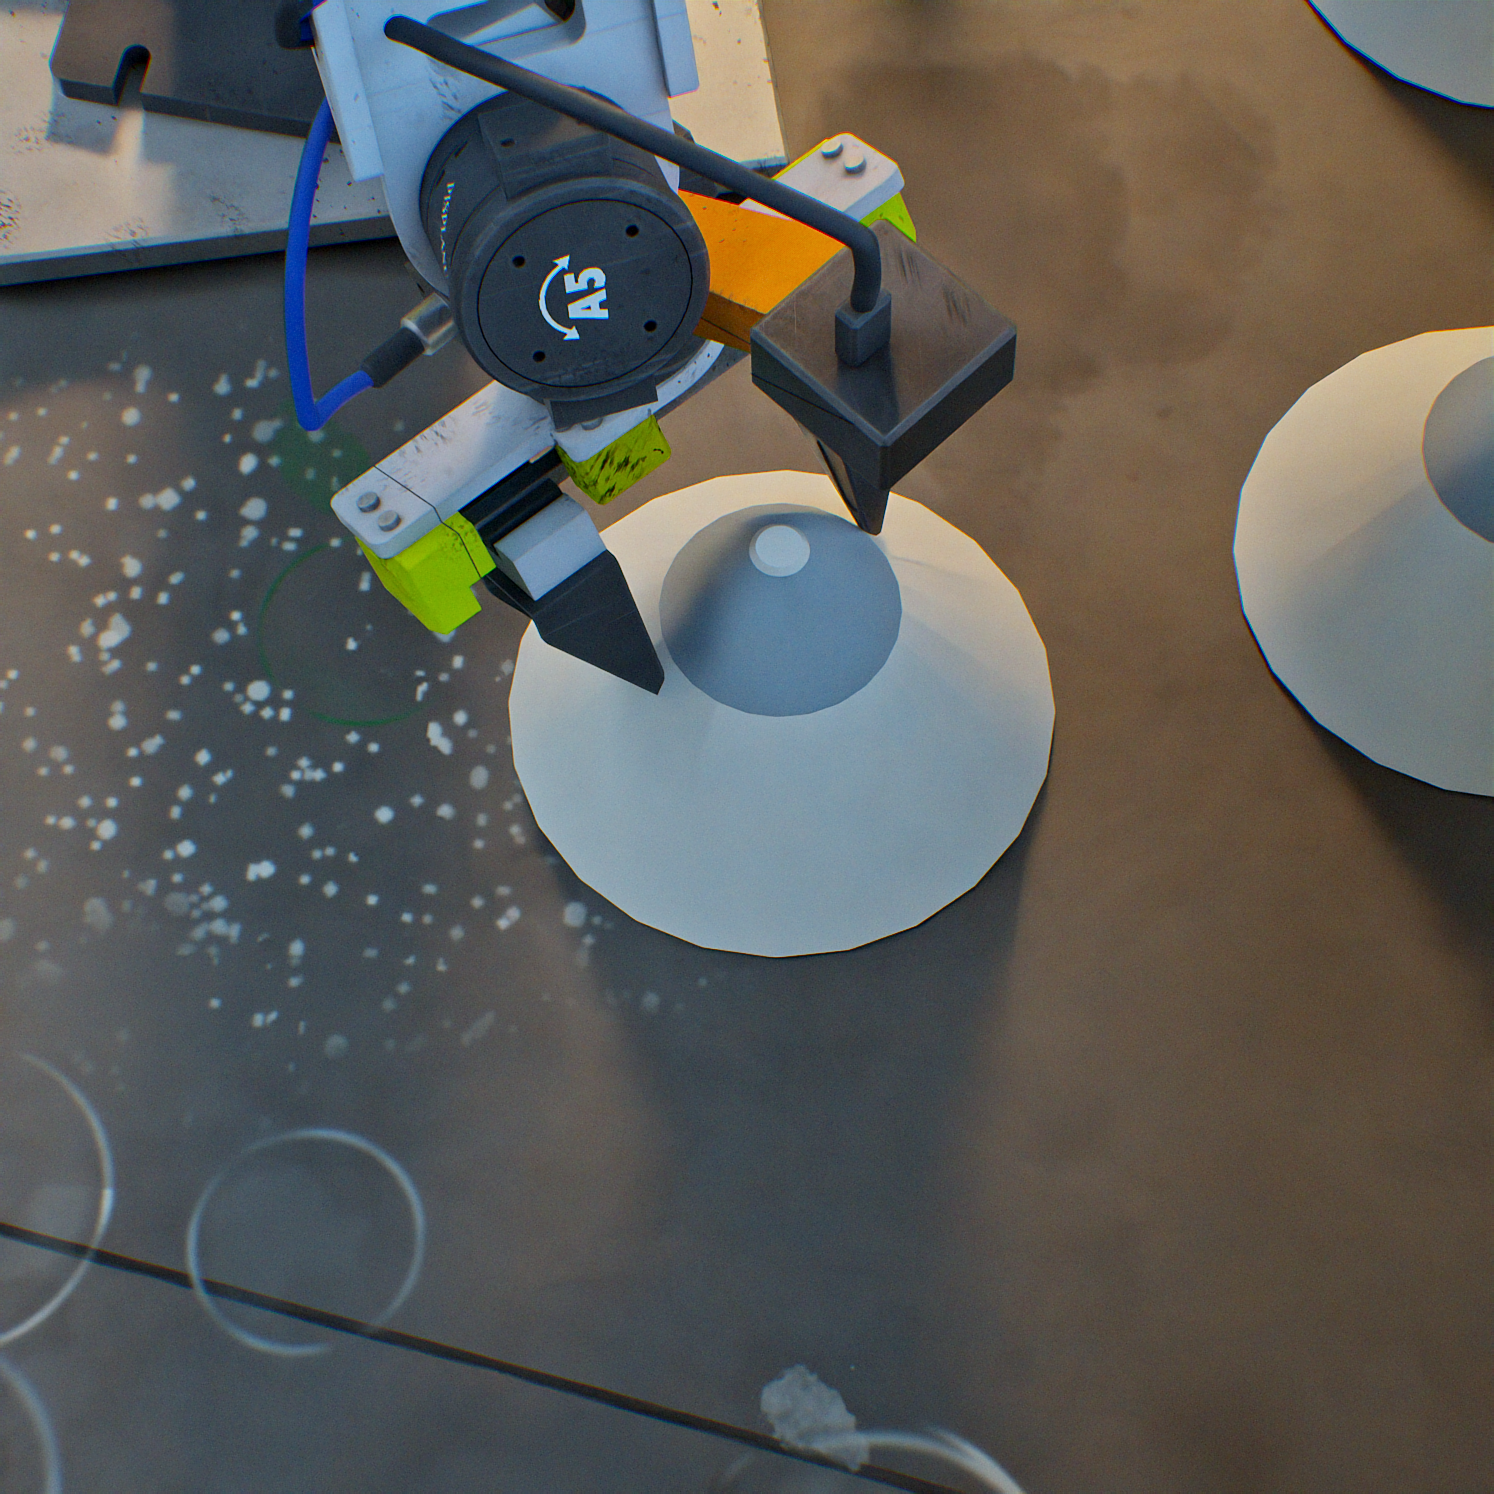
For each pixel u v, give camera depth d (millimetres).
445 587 953
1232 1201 1012
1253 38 1166
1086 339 1123
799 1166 1018
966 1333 998
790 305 845
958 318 842
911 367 837
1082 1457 985
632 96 875
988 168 1148
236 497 1105
